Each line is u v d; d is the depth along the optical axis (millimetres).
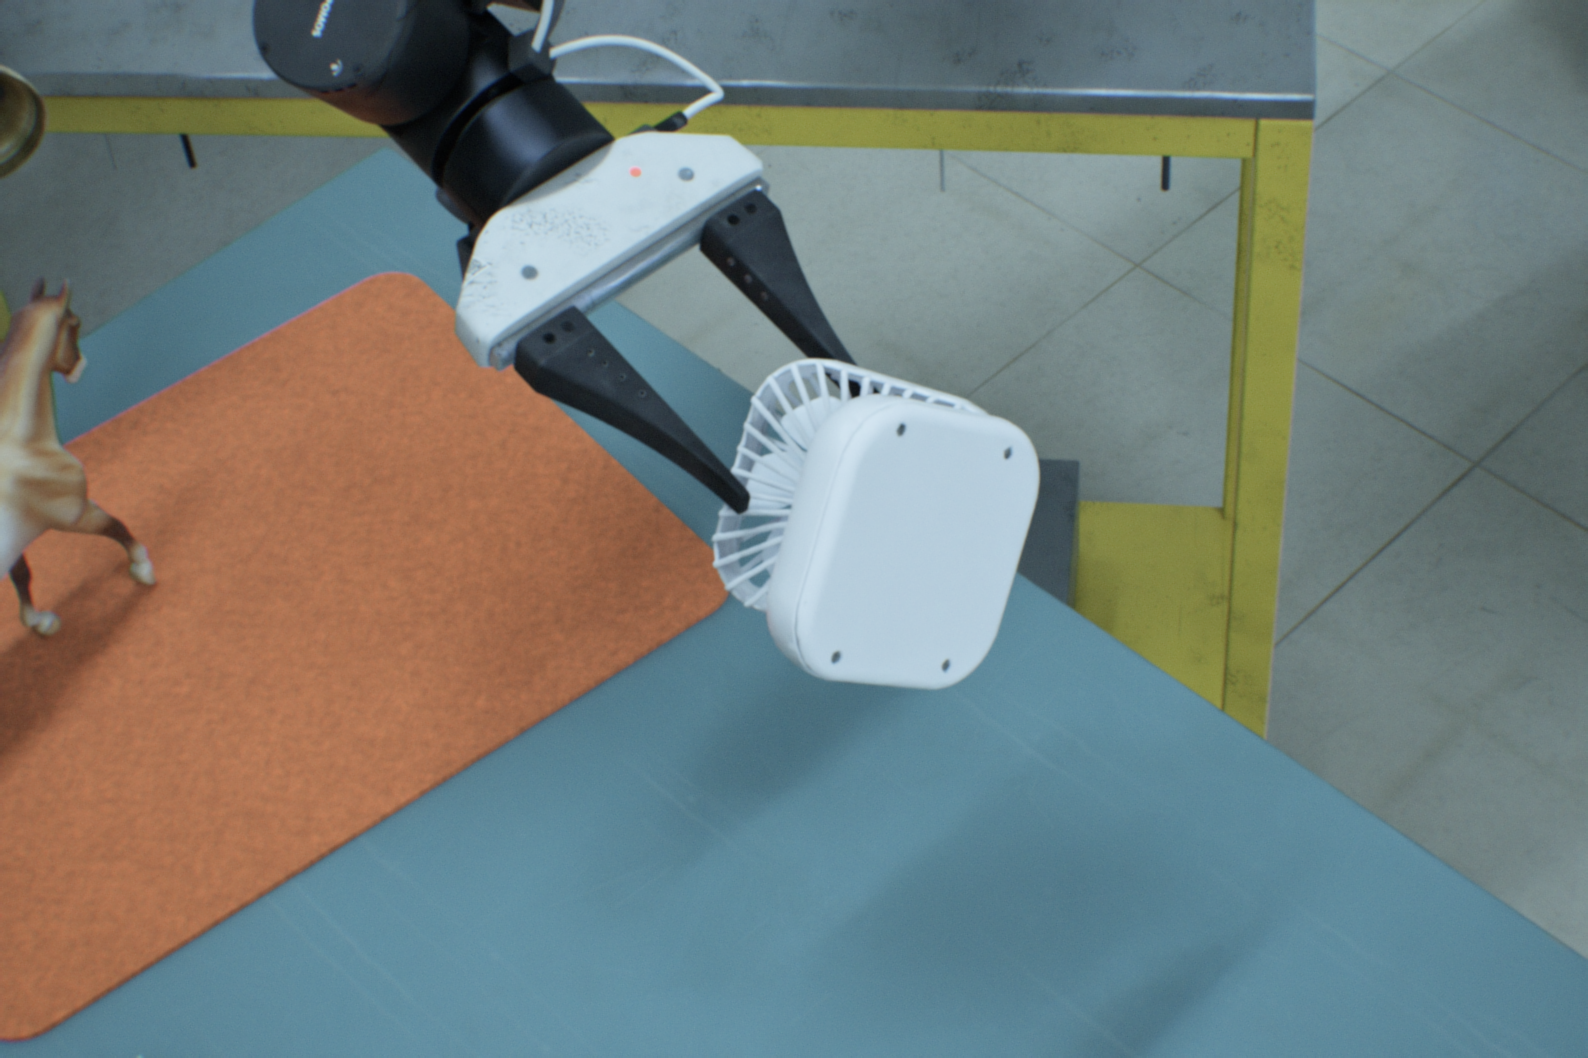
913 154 2821
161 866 1137
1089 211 2742
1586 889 2151
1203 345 2600
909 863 1116
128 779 1170
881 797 1140
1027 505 902
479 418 1305
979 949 1085
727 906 1108
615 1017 1075
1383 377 2554
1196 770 1138
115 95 1502
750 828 1134
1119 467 2500
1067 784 1137
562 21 1488
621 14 1488
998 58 1439
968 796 1137
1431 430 2504
